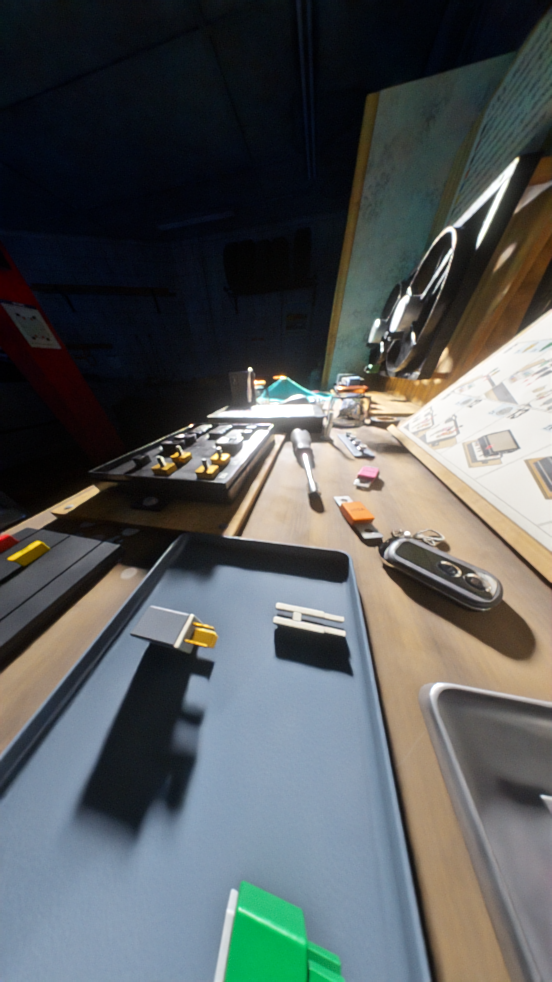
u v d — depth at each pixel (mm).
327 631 105
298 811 66
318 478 266
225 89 1640
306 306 3748
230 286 3414
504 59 561
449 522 184
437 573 128
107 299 3794
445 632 110
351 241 830
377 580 137
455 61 1057
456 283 405
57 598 123
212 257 3550
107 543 162
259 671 97
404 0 1277
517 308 389
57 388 1481
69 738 81
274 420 440
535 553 134
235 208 2813
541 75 366
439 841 62
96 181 2382
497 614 116
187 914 54
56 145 1996
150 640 92
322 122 1897
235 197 2681
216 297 3917
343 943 51
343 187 2596
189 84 1611
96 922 54
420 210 750
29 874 59
